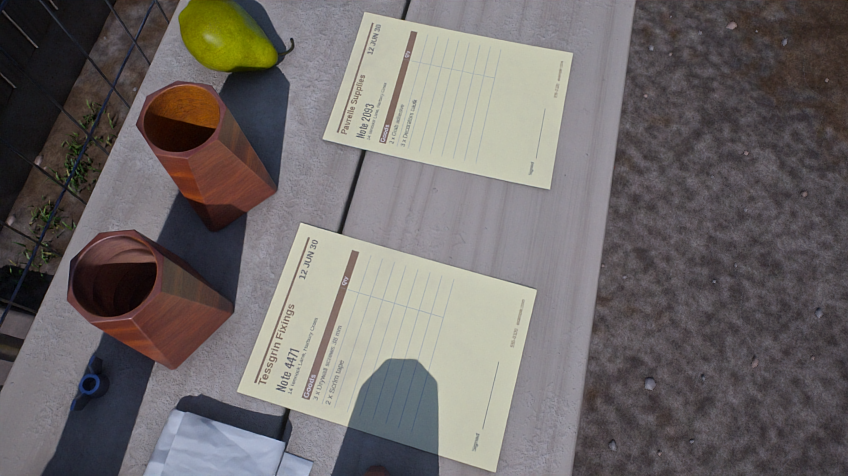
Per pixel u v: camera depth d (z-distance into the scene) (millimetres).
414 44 573
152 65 564
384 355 473
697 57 1470
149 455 447
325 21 582
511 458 449
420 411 459
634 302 1260
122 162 529
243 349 474
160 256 383
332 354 473
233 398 462
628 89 1437
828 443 1167
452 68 564
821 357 1224
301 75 561
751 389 1201
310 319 483
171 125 456
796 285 1275
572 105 552
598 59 570
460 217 514
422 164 531
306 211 515
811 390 1201
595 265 500
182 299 403
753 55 1473
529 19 585
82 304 377
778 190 1350
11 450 448
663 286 1272
